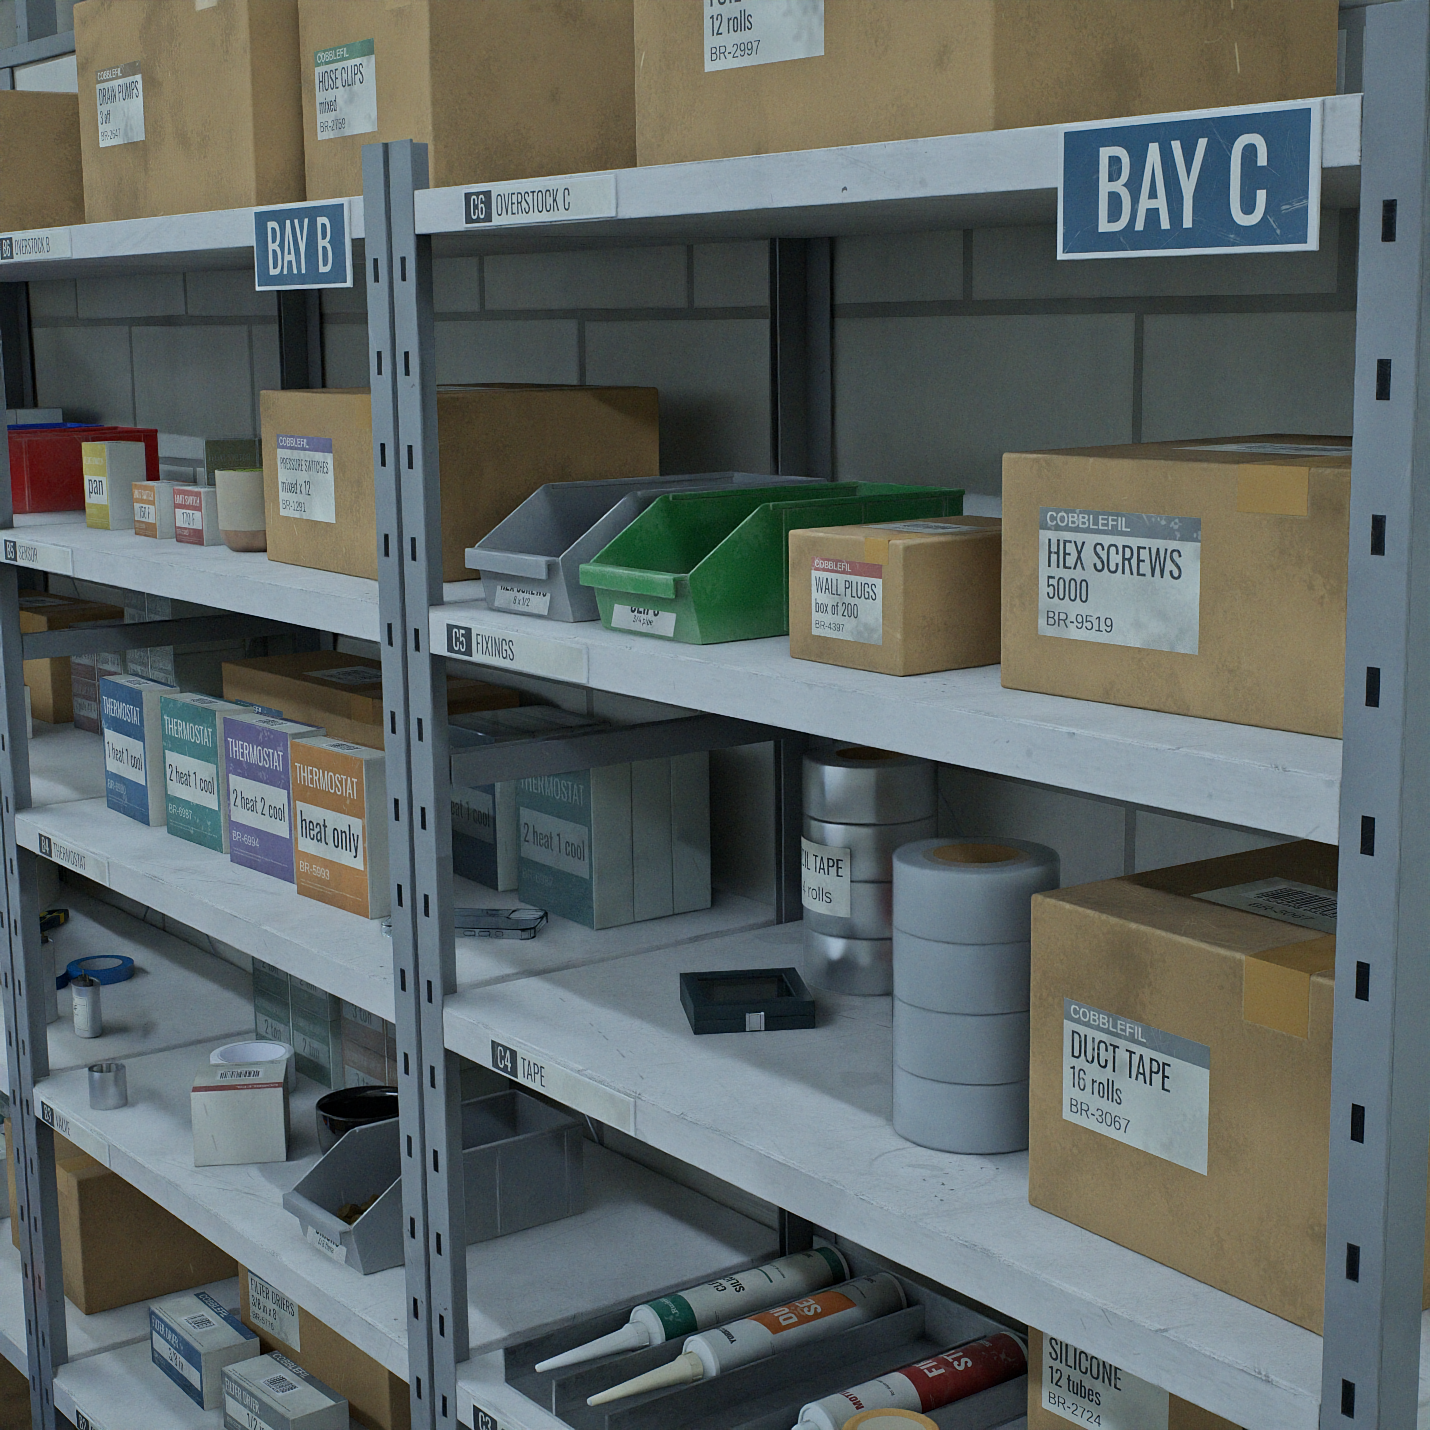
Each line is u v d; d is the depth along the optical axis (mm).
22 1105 2876
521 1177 2355
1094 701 1423
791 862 2230
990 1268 1443
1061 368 1913
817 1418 1864
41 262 2590
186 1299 2944
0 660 2748
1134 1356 1349
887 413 2092
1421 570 1140
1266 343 1739
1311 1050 1300
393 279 1909
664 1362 2021
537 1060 1851
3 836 2817
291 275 2036
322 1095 2787
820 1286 2145
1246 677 1330
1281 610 1306
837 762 1977
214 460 2713
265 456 2313
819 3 1512
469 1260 2292
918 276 2039
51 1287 2916
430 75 1980
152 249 2272
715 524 1842
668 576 1677
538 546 1947
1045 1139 1497
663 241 2174
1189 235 1216
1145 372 1839
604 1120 1781
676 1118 1705
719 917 2255
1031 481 1439
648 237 2062
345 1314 2195
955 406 2019
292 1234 2364
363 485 2140
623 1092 1759
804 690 1526
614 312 2421
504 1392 2010
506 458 2137
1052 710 1397
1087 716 1375
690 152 1633
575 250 2429
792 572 1610
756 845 2326
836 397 2146
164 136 2358
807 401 2169
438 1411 2062
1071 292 1894
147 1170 2559
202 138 2285
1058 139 1285
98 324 3518
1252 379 1754
